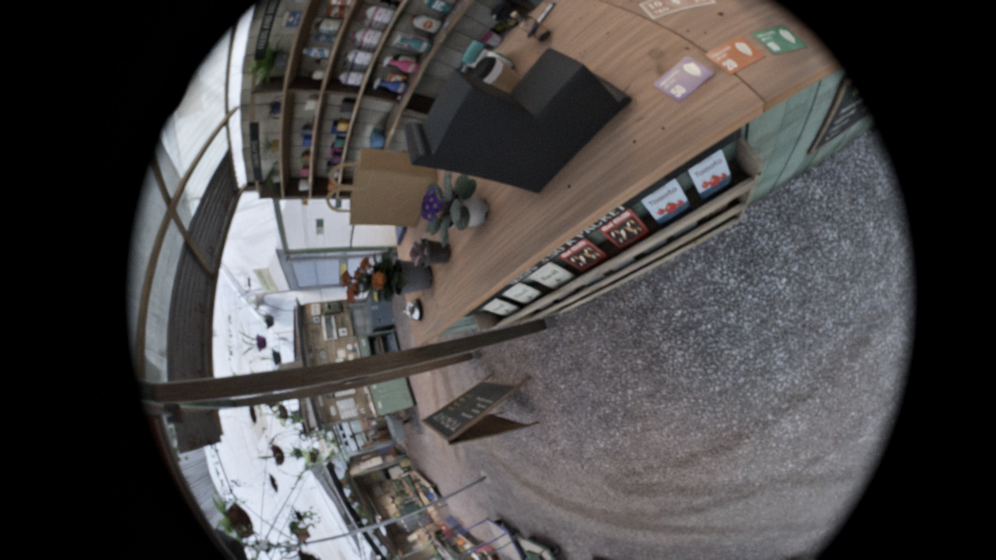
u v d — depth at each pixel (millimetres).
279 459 1383
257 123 606
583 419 1450
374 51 803
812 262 471
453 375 2750
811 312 488
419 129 253
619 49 229
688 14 116
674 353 1024
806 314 509
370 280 613
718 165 283
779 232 586
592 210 330
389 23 644
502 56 386
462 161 268
